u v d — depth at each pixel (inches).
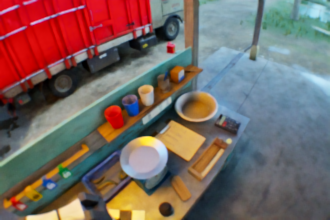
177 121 48.48
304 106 87.53
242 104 96.00
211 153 38.00
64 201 28.76
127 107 33.24
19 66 75.86
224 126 44.28
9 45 67.84
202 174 33.72
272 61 136.99
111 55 130.20
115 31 124.22
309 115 80.89
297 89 101.84
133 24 134.45
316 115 79.77
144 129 46.05
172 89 42.40
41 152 24.05
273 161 62.97
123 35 133.38
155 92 41.86
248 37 188.48
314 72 117.54
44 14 81.79
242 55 149.65
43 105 107.02
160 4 154.98
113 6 116.04
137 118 34.82
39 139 23.37
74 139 29.13
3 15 60.88
